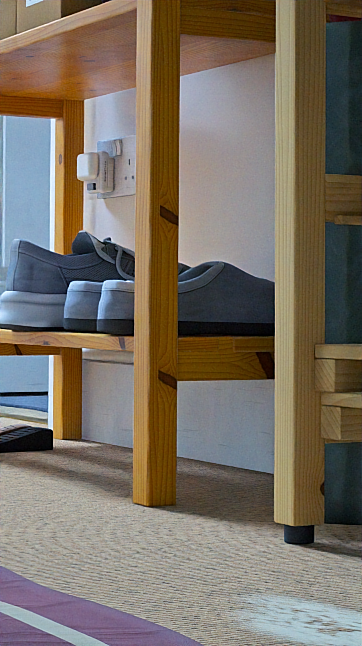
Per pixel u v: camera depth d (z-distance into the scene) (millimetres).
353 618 1055
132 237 2324
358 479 1500
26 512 1571
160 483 1623
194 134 2165
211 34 1650
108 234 2392
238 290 1711
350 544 1380
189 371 1644
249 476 1916
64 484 1815
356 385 1360
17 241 1883
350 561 1289
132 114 2325
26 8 1988
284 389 1380
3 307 1881
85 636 967
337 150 1503
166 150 1621
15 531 1440
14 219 3481
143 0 1625
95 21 1729
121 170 2335
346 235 1501
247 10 1668
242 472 1960
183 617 1053
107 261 1909
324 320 1382
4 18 2080
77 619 1017
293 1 1369
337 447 1505
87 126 2456
